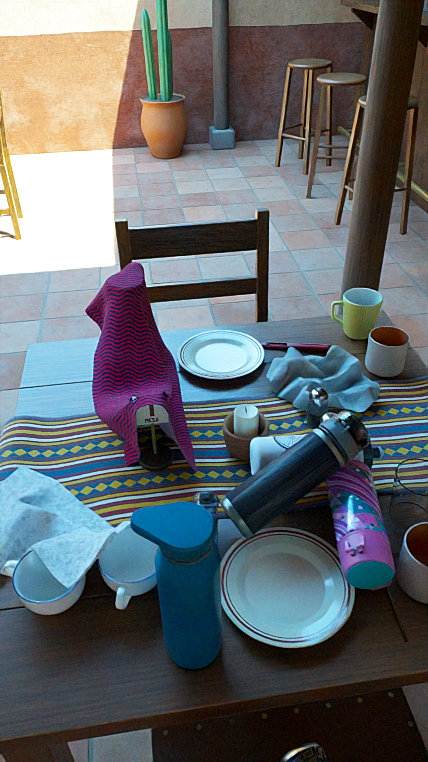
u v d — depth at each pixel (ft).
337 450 2.757
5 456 3.372
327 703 3.181
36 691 2.320
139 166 15.989
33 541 2.878
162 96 15.588
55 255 11.454
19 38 15.428
